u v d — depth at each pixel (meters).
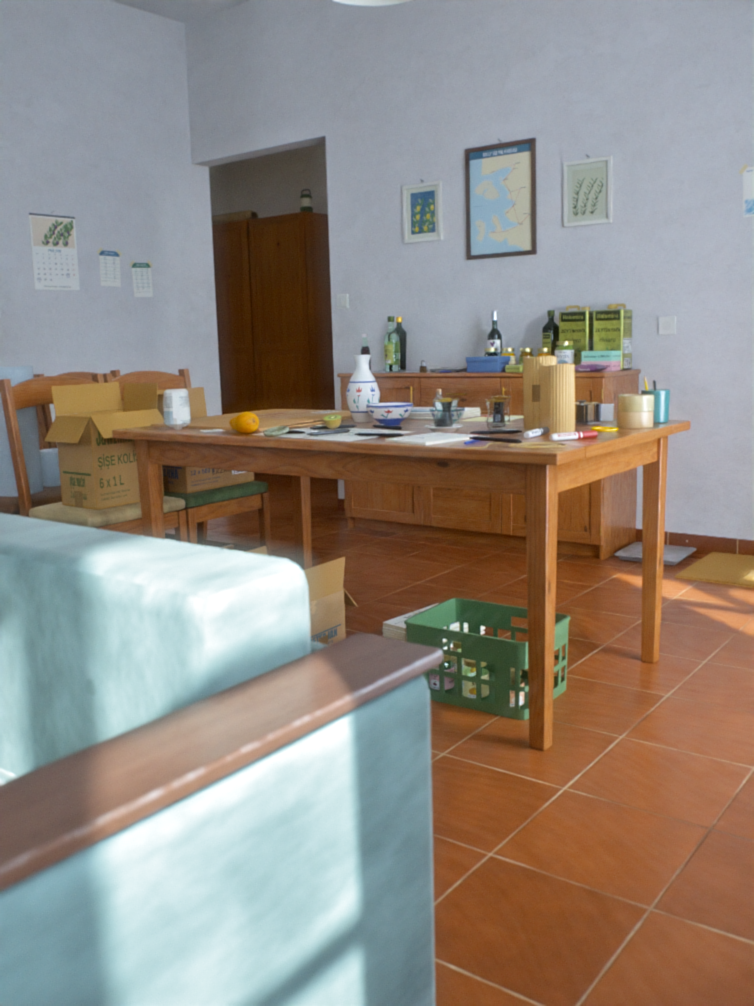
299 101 5.336
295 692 1.027
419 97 4.850
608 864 1.760
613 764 2.179
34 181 5.065
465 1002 1.397
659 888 1.674
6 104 4.887
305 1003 1.000
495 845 1.843
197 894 0.855
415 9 4.779
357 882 1.060
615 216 4.316
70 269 5.297
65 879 0.740
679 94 4.047
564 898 1.656
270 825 0.931
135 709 1.124
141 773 0.837
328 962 1.028
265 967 0.942
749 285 4.001
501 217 4.669
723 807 1.957
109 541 1.291
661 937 1.534
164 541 1.281
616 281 4.364
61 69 5.131
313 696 1.014
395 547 4.575
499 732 2.381
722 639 3.047
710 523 4.273
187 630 1.043
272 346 7.619
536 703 2.252
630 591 3.660
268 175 8.075
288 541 4.787
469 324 4.887
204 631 1.039
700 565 4.003
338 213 5.293
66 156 5.211
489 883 1.712
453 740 2.342
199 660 1.045
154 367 5.852
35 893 0.719
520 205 4.595
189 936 0.851
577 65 4.306
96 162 5.374
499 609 2.762
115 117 5.450
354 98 5.101
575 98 4.339
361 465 2.474
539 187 4.524
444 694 2.583
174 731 0.929
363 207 5.181
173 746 0.894
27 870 0.701
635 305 4.327
